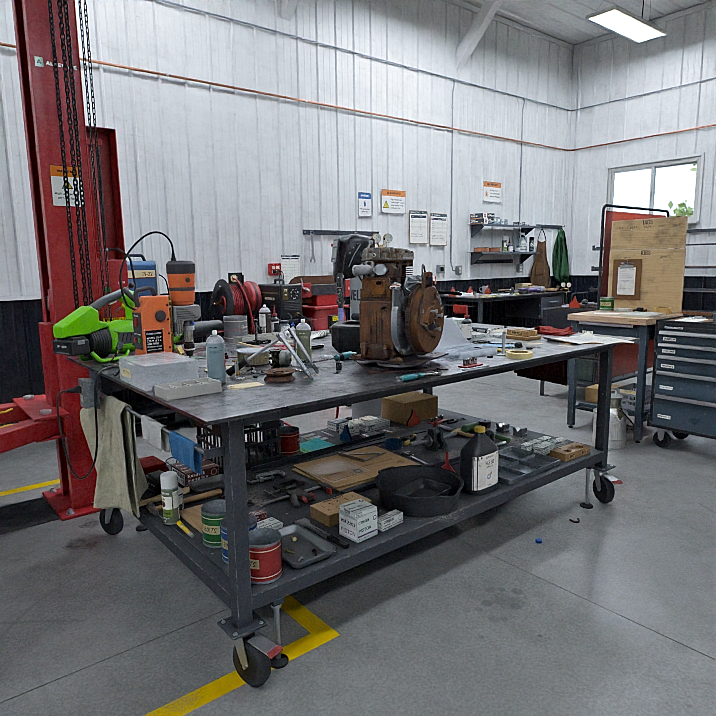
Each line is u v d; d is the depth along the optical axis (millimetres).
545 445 3112
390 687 1832
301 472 2874
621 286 4710
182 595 2360
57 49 2879
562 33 7883
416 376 2078
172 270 2277
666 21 7328
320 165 5849
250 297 5182
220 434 2837
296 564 1959
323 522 2320
